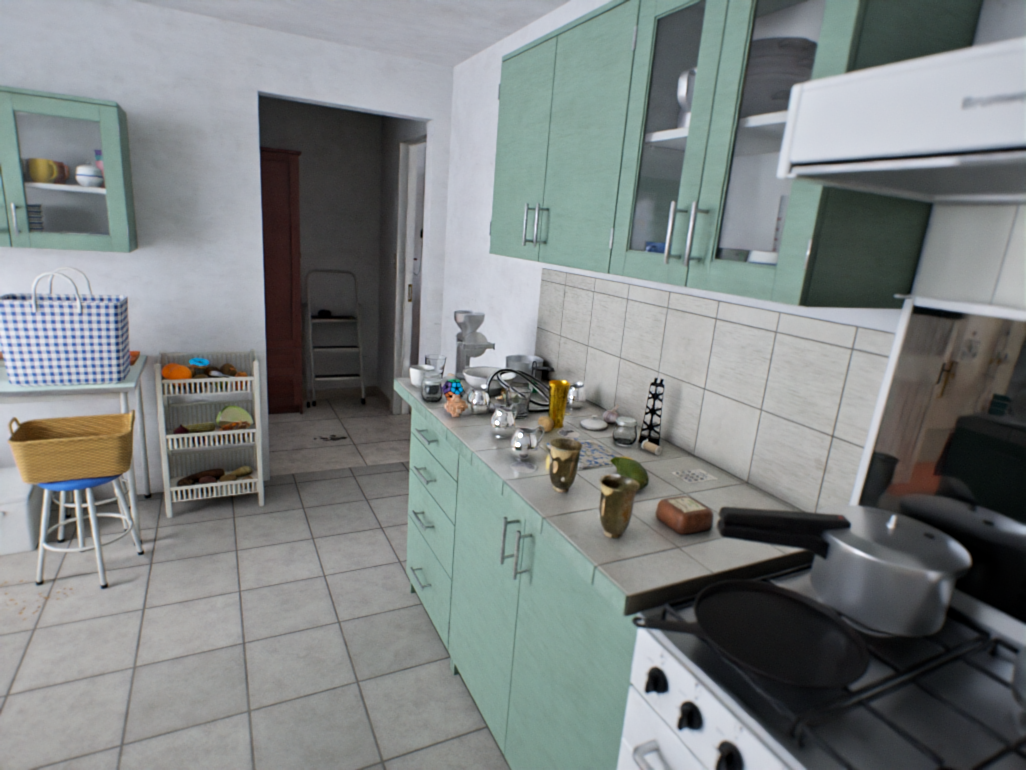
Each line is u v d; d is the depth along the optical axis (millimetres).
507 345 2807
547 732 1393
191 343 3026
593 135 1555
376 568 2614
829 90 817
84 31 2529
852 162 941
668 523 1267
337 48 2968
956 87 679
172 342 2986
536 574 1404
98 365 2389
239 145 2891
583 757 1252
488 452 1615
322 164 4503
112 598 2280
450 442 1762
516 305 2703
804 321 1374
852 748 785
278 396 4419
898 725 780
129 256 2811
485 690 1725
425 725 1817
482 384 1959
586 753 1241
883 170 774
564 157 1686
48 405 2824
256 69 2840
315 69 2950
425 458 2130
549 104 1745
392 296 4577
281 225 4123
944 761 732
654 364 1853
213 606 2281
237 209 2959
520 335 2682
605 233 1528
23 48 2459
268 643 2109
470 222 3135
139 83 2657
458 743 1763
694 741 919
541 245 1828
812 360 1360
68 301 2291
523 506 1350
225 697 1862
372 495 3301
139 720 1755
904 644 1006
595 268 1576
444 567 2000
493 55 2792
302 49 2902
